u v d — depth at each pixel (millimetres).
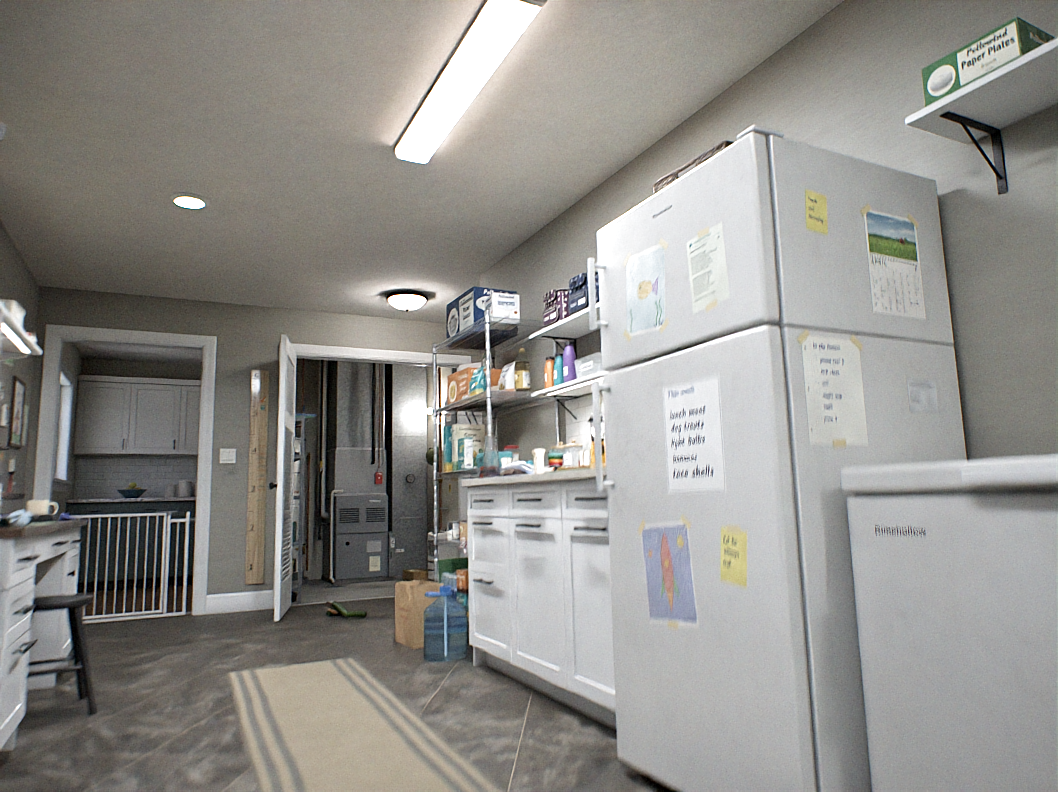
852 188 1842
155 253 4580
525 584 3001
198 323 5628
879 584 1497
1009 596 1265
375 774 2114
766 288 1651
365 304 5886
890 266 1867
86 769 2228
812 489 1628
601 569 2479
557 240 4129
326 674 3365
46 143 3171
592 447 2677
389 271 5057
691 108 3019
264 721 2661
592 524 2529
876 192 1884
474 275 5196
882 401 1780
